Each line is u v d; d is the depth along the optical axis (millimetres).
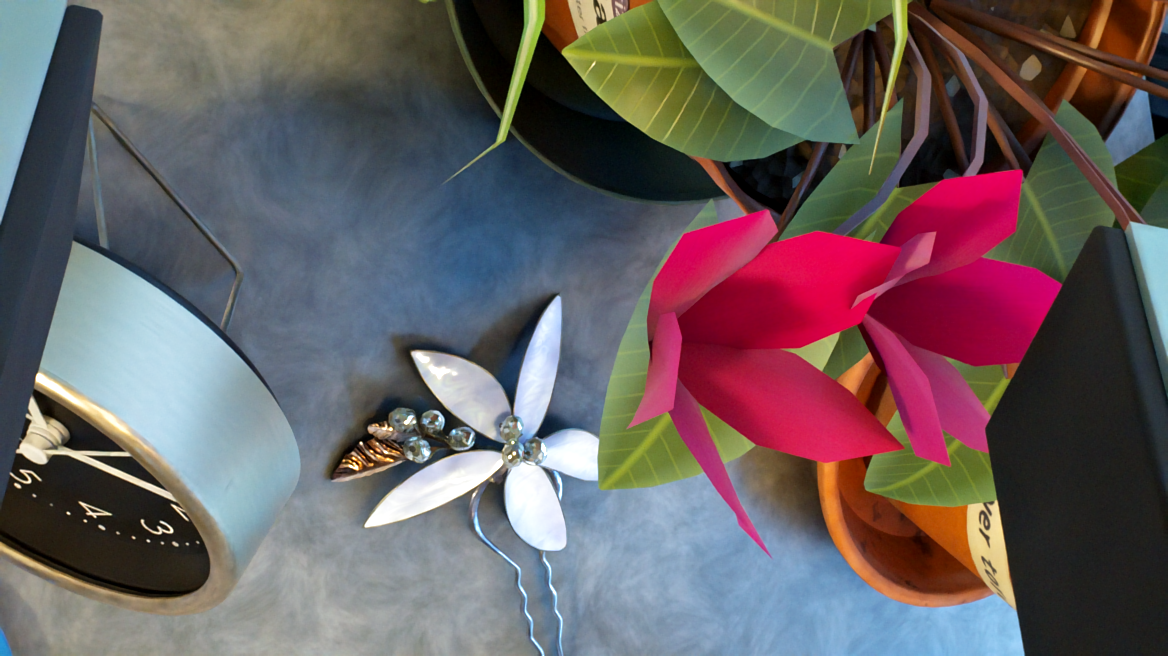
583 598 566
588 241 534
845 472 589
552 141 503
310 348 507
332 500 522
